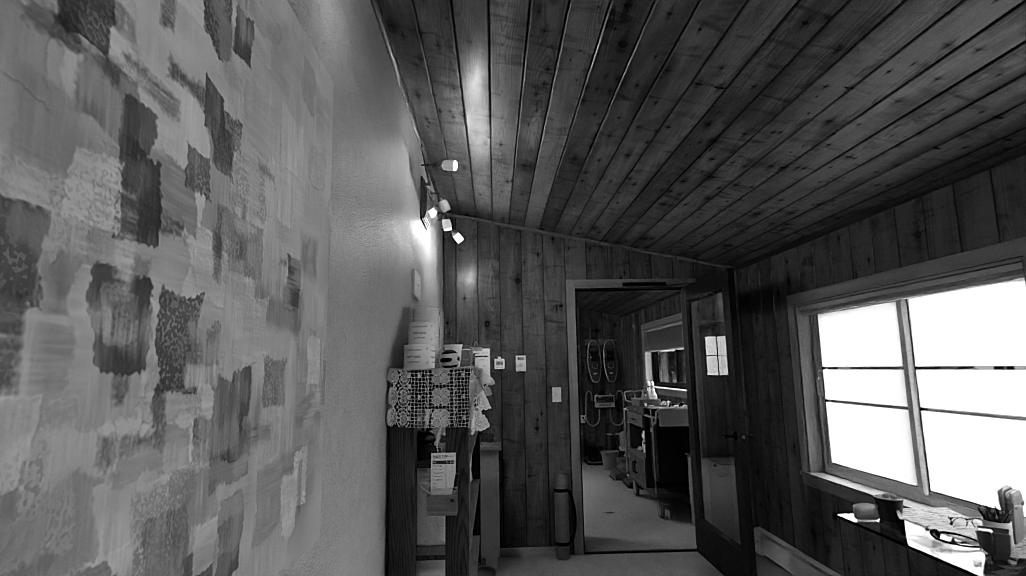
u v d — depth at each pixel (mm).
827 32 1693
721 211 3366
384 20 2041
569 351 4409
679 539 4541
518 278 4494
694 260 4549
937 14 1549
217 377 743
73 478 491
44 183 463
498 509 3952
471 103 2567
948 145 2193
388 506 2108
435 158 3361
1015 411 2310
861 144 2299
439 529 2214
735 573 3565
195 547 687
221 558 751
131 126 574
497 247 4523
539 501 4261
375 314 1920
